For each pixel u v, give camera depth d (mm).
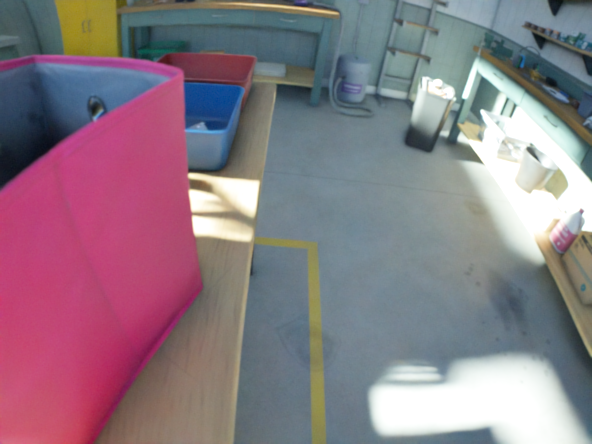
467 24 2827
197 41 3006
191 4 2265
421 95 2339
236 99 731
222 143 576
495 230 2007
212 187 585
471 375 1254
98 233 216
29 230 149
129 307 283
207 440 291
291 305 1432
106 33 2481
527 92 1755
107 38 2517
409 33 2958
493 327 1450
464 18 2786
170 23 2401
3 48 1954
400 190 2170
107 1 2264
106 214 218
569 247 1512
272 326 1344
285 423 1057
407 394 1181
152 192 266
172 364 348
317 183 2100
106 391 271
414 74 3222
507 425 1071
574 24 1759
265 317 1371
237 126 737
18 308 149
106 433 268
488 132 2385
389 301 1509
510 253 1862
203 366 353
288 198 1956
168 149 267
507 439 1025
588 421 1082
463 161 2623
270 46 3081
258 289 1469
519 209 1875
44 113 351
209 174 612
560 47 1900
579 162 1340
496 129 2268
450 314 1488
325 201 1980
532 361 1308
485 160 2278
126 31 2382
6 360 146
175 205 310
